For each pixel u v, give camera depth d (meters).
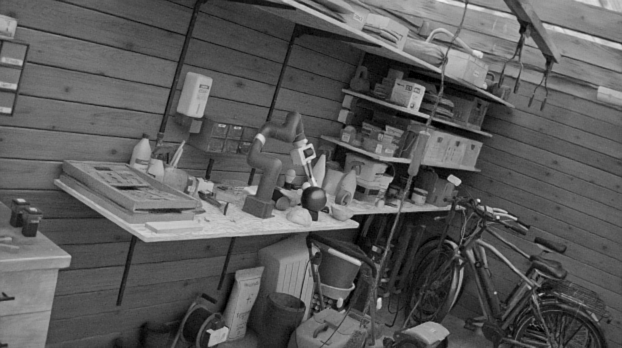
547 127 5.234
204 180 3.171
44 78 2.379
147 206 2.361
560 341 4.196
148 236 2.252
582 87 5.056
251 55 3.333
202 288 3.654
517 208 5.356
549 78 5.214
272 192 3.064
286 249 3.993
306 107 3.891
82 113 2.588
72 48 2.438
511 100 5.416
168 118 3.003
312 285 4.087
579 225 5.056
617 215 4.885
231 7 3.086
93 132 2.668
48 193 2.574
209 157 3.333
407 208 4.574
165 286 3.383
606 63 3.156
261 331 3.713
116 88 2.691
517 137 5.377
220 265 3.721
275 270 3.884
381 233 4.630
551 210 5.192
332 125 4.200
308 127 3.983
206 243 3.550
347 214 3.457
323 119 4.093
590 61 3.200
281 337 3.663
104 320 3.083
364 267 3.308
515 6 2.165
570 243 5.092
